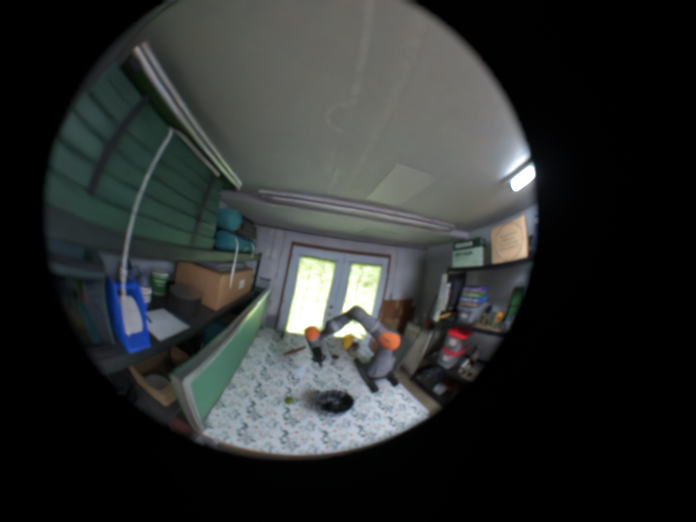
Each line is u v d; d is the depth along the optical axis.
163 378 0.267
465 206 0.728
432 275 1.901
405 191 0.903
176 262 1.112
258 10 0.120
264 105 0.533
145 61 0.098
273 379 0.634
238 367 0.693
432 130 0.381
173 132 0.370
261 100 0.507
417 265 2.239
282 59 0.314
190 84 0.390
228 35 0.203
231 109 0.562
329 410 0.301
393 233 1.728
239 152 0.915
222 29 0.173
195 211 0.562
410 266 2.260
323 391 0.465
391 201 1.113
